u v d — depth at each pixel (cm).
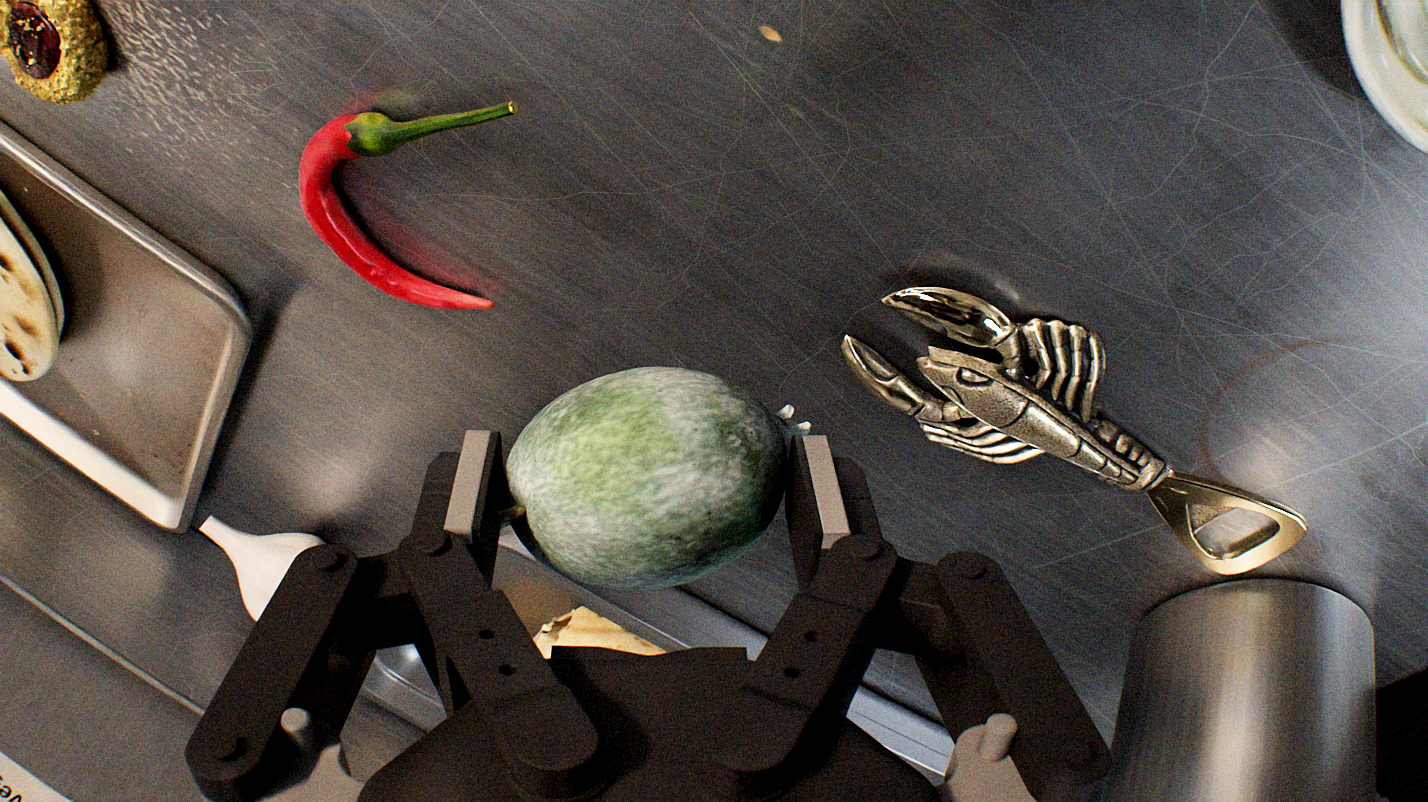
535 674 16.2
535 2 30.9
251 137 38.4
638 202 34.5
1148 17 25.3
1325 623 34.1
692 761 15.2
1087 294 31.2
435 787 14.6
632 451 21.4
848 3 27.9
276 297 44.2
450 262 39.2
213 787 14.2
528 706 15.2
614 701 16.4
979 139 29.2
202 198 41.7
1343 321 28.6
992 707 16.8
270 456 53.3
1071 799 14.8
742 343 37.1
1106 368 32.7
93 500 60.9
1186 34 25.2
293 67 35.5
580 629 48.5
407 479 49.9
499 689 15.8
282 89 36.3
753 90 30.5
